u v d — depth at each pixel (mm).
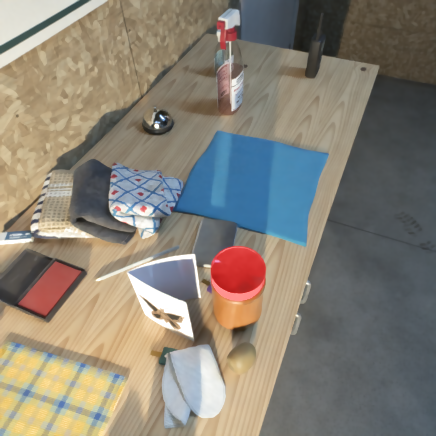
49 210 746
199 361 596
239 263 554
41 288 679
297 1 2414
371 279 1750
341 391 1439
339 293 1703
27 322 653
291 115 1042
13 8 650
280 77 1168
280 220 792
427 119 2539
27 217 804
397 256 1833
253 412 562
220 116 1040
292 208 814
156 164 913
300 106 1069
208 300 677
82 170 793
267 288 693
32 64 734
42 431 545
